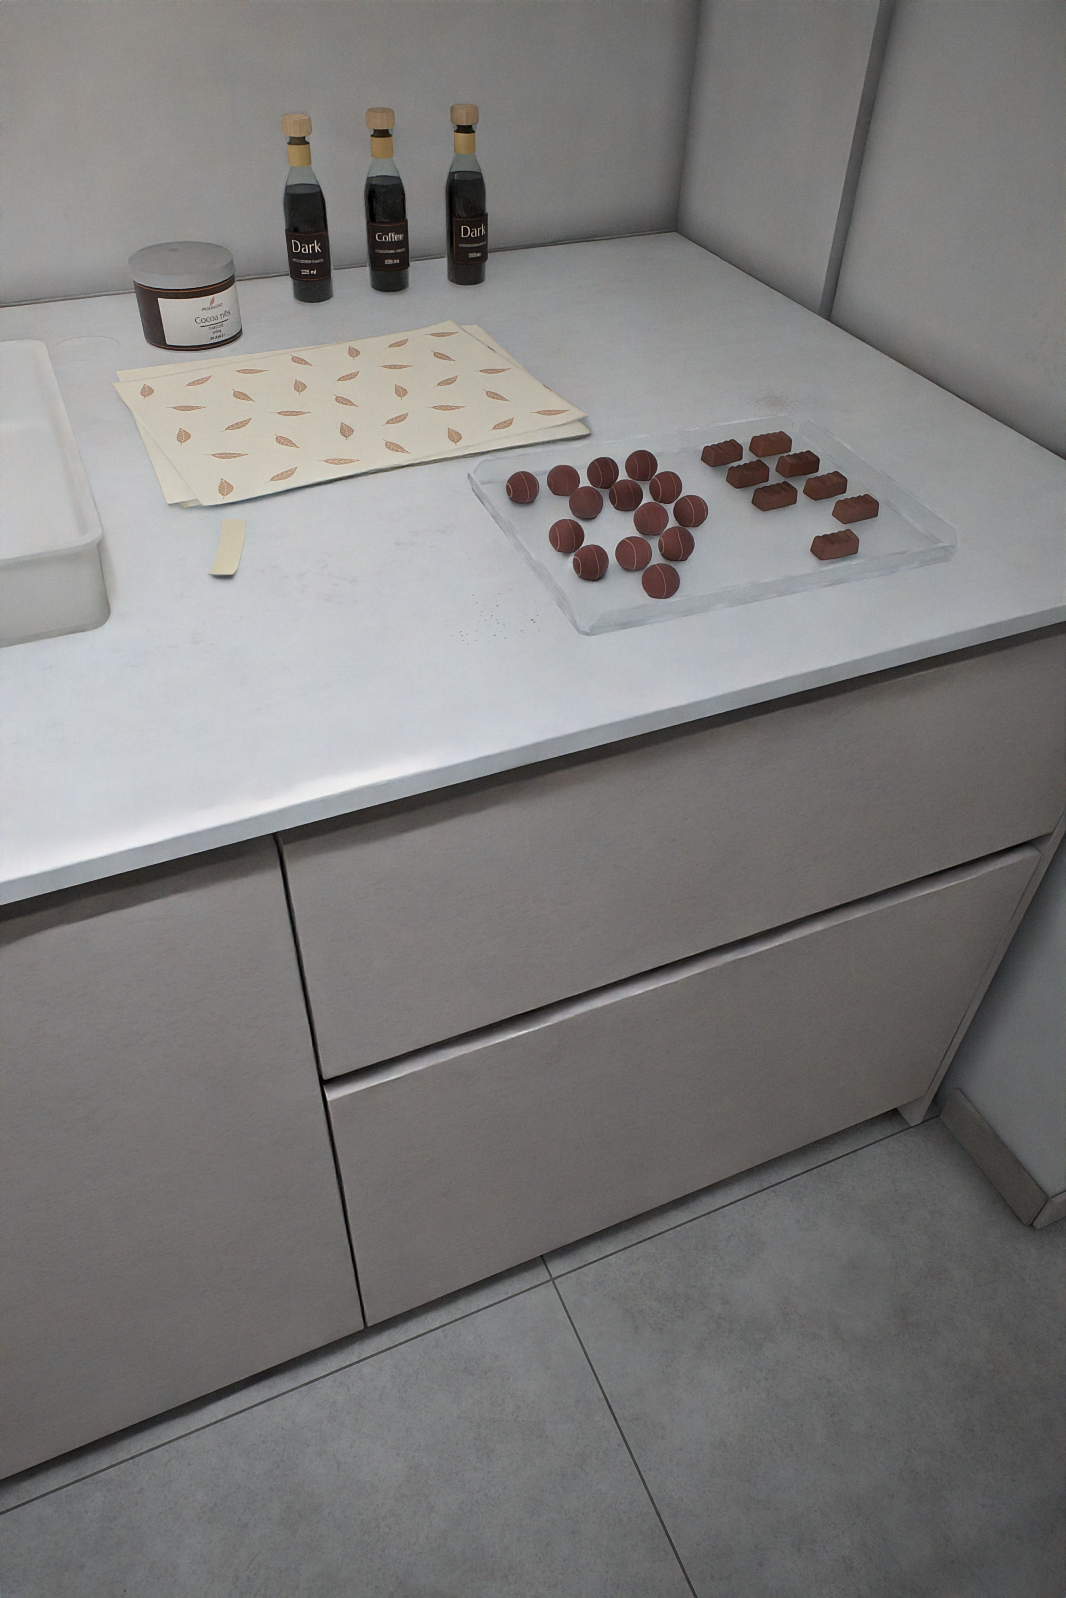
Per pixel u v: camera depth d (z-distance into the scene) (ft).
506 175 4.820
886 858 3.522
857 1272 4.669
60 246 4.320
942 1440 4.202
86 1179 2.923
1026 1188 4.761
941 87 3.735
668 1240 4.754
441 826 2.606
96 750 2.416
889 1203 4.900
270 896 2.527
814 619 2.855
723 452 3.429
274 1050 2.894
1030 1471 4.131
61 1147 2.798
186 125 4.232
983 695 3.159
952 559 3.092
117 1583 3.816
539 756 2.502
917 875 3.673
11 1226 2.923
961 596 2.952
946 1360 4.416
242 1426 4.186
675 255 5.015
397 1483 4.058
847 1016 4.146
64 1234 3.040
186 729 2.475
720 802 2.983
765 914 3.444
